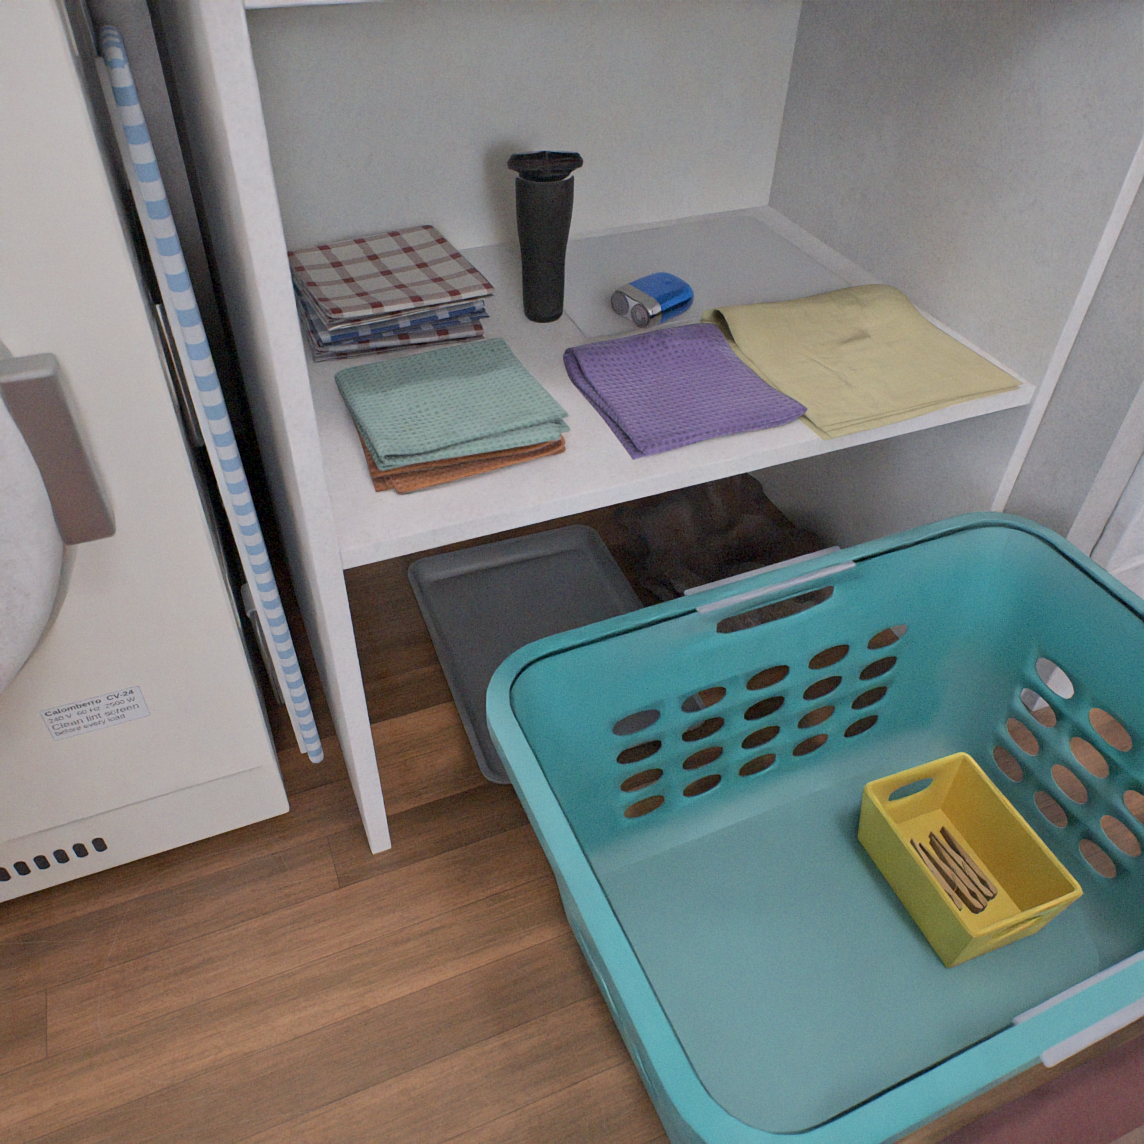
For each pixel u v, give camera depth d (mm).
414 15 856
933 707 943
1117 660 774
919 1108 475
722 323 890
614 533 1226
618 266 989
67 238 504
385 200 949
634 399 772
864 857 876
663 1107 653
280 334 525
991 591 867
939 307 912
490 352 786
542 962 798
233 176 478
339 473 706
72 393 556
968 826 881
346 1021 757
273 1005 765
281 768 938
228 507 715
